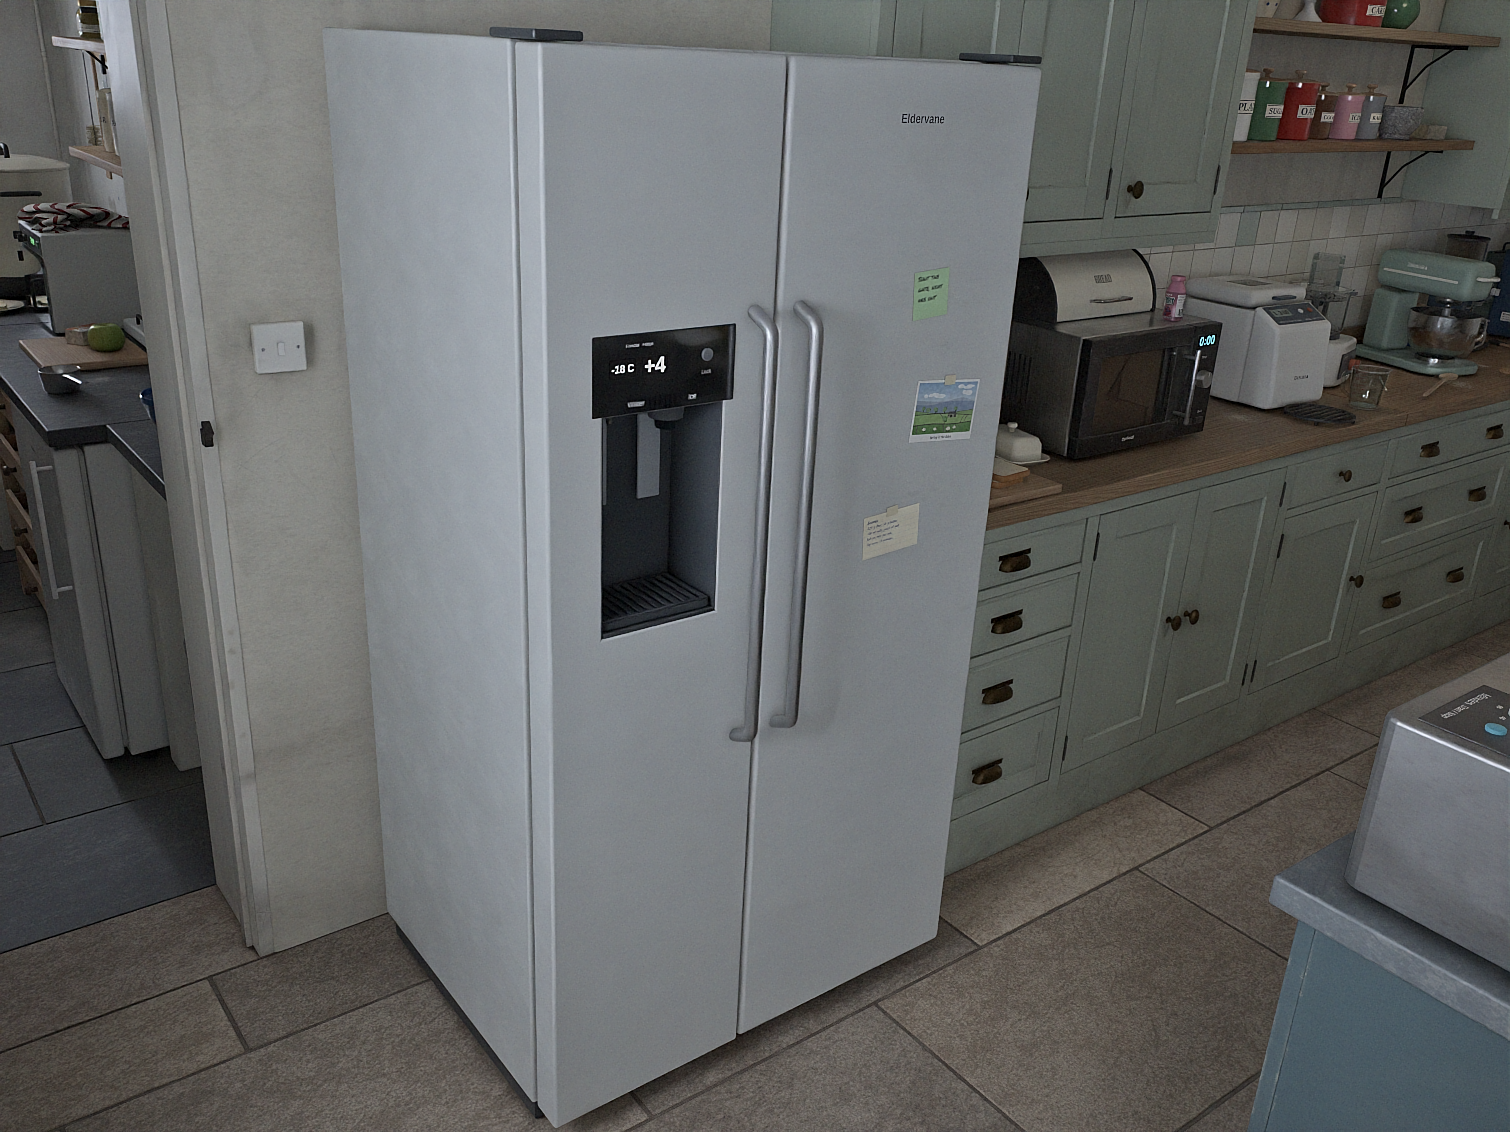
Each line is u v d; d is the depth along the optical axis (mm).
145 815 3093
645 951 2168
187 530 2432
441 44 1741
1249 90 3369
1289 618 3635
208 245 2140
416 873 2498
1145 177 3030
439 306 1909
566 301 1676
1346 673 3969
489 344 1801
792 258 1878
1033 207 2823
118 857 2934
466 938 2342
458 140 1756
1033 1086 2410
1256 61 3660
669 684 2004
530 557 1832
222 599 2347
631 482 1994
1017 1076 2432
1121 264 3156
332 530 2434
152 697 3254
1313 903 1448
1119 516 2955
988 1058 2472
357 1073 2362
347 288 2193
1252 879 3062
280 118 2144
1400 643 4138
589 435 1765
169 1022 2461
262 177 2157
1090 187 2913
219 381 2221
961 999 2622
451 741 2213
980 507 2321
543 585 1816
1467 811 1324
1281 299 3497
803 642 2156
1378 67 4035
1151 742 3380
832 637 2196
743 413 1917
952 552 2315
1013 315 3083
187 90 2048
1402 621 4083
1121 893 2985
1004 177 2086
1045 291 3000
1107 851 3142
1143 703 3296
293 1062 2380
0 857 2916
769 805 2238
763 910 2321
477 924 2283
